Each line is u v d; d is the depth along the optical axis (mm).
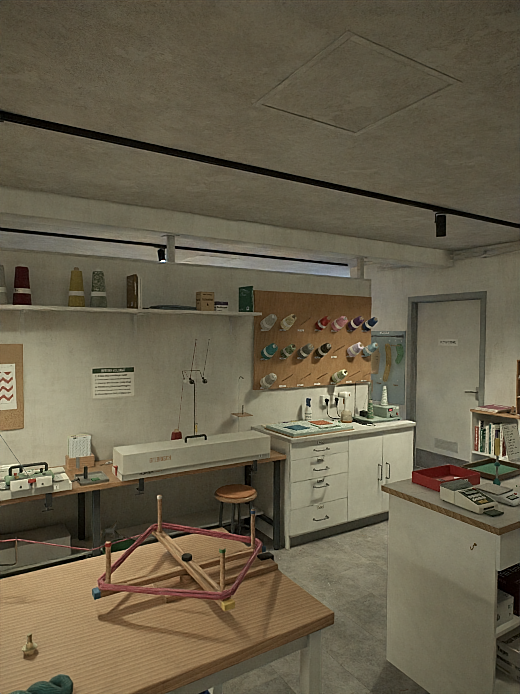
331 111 1975
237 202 3381
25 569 3200
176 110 1980
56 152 2452
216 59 1608
